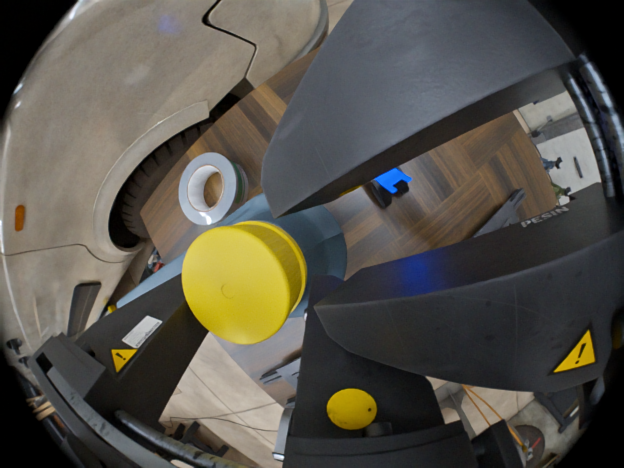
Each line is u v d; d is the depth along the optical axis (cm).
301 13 37.1
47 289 30.7
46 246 24.5
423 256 5.2
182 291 7.6
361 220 34.4
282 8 31.1
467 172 31.2
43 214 19.7
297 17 37.2
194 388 144.4
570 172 67.7
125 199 50.5
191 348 7.0
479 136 30.1
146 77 23.4
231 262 6.7
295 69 33.4
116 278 81.3
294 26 39.3
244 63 39.3
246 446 146.7
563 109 50.3
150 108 30.4
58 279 35.1
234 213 13.4
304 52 51.4
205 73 33.8
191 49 25.7
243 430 143.1
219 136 36.2
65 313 47.8
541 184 28.3
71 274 41.4
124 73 18.7
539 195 28.7
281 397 39.3
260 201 12.5
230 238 6.6
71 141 18.3
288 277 6.7
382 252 34.3
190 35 22.6
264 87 34.4
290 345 37.7
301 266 8.6
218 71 36.0
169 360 5.5
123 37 12.6
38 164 12.8
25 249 16.3
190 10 17.5
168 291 7.4
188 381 144.4
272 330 6.7
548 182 27.8
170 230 39.1
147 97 27.5
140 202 55.4
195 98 38.2
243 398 137.2
